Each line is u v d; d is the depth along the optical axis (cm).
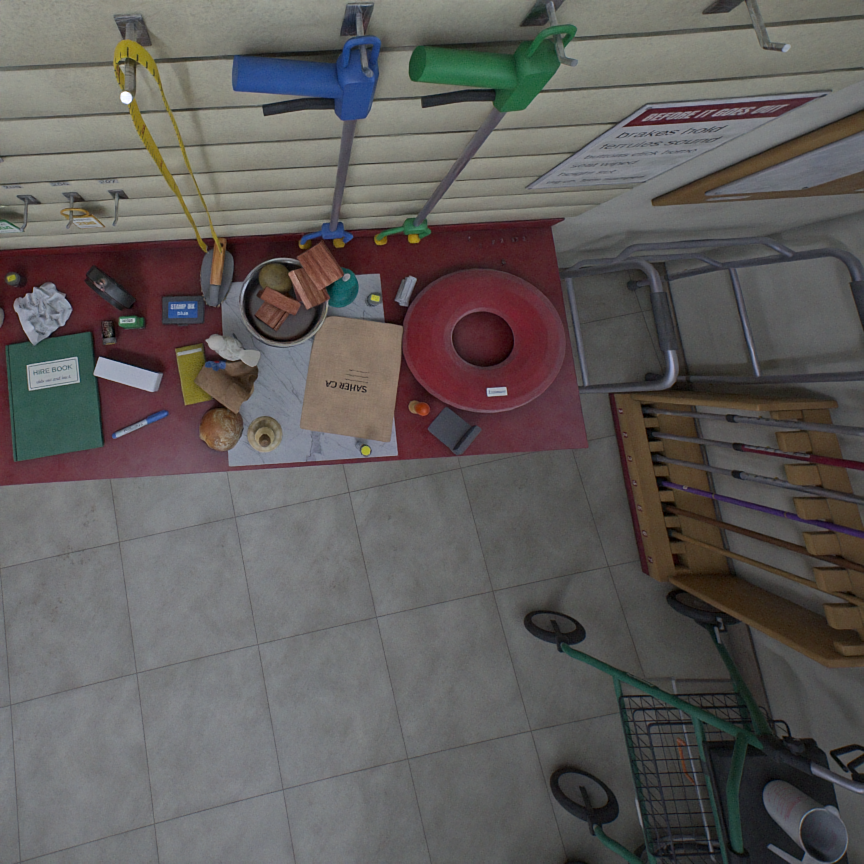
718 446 172.7
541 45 47.8
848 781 117.3
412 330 120.4
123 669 188.9
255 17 45.5
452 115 66.3
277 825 180.8
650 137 76.3
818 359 156.2
